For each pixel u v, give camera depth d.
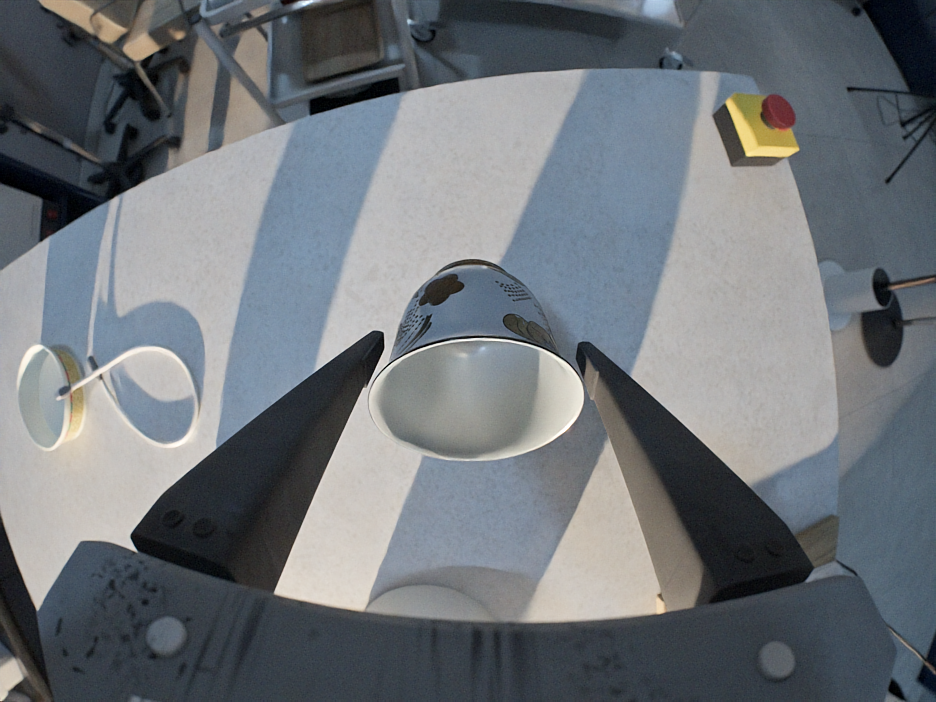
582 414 0.366
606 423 0.122
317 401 0.105
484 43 1.229
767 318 0.368
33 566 0.360
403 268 0.367
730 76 0.372
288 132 0.368
